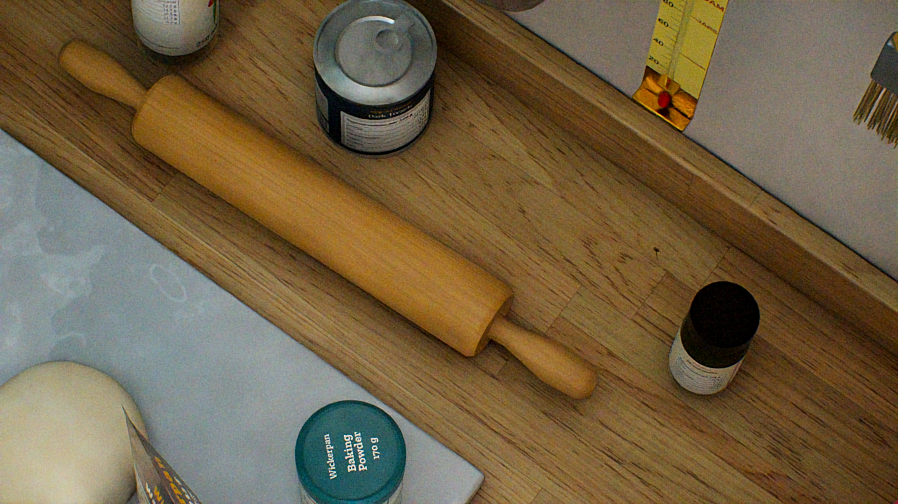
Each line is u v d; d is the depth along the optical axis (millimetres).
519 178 1348
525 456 1274
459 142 1357
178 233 1324
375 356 1296
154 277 1292
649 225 1338
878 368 1305
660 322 1312
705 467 1275
